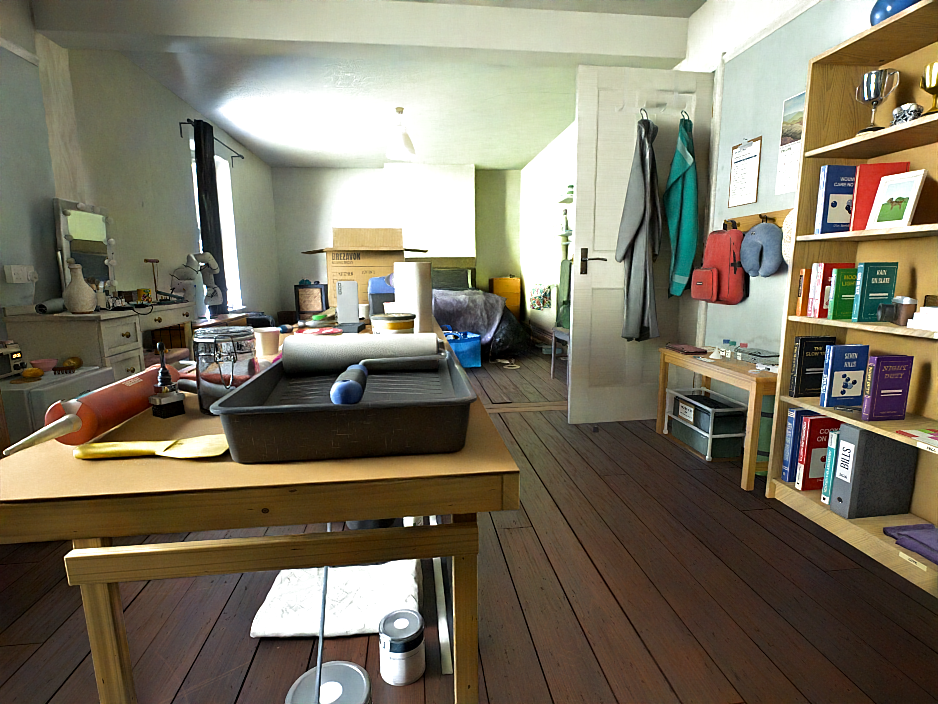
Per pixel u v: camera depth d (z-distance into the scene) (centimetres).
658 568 155.1
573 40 293.3
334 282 219.3
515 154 648.4
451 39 284.9
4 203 235.9
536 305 594.7
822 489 178.9
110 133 323.2
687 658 118.9
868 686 110.0
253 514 46.8
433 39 283.7
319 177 717.2
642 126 261.4
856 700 106.5
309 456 51.9
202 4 266.4
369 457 53.1
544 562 159.0
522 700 107.7
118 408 61.1
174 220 409.3
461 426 53.4
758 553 162.6
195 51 286.8
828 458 175.6
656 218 272.1
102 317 235.8
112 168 324.4
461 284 686.1
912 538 149.0
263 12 270.7
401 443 52.8
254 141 570.7
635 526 180.7
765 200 239.6
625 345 294.8
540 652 121.3
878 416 160.0
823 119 177.0
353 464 51.2
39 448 56.6
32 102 255.4
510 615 134.6
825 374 176.0
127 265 338.8
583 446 263.6
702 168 282.7
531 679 113.3
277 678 114.2
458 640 69.9
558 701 107.4
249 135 545.6
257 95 423.0
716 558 160.1
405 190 700.0
